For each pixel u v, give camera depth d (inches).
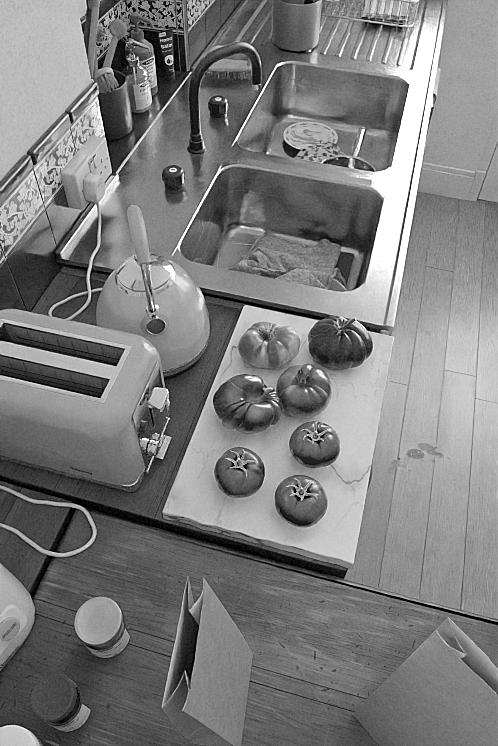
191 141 57.42
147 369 34.32
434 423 81.61
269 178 57.30
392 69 69.74
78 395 32.44
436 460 78.07
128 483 36.57
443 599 67.04
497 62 93.03
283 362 41.21
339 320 41.85
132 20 58.70
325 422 39.71
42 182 44.23
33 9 38.73
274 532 34.97
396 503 74.26
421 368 87.44
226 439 38.79
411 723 25.79
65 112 45.32
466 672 21.36
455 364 88.01
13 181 40.25
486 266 101.26
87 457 34.33
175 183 53.54
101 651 30.20
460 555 70.23
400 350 89.47
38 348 36.91
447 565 69.48
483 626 32.94
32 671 31.14
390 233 51.10
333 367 41.55
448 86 98.07
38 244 45.68
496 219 109.21
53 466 36.62
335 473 37.41
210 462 37.74
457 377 86.52
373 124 73.69
